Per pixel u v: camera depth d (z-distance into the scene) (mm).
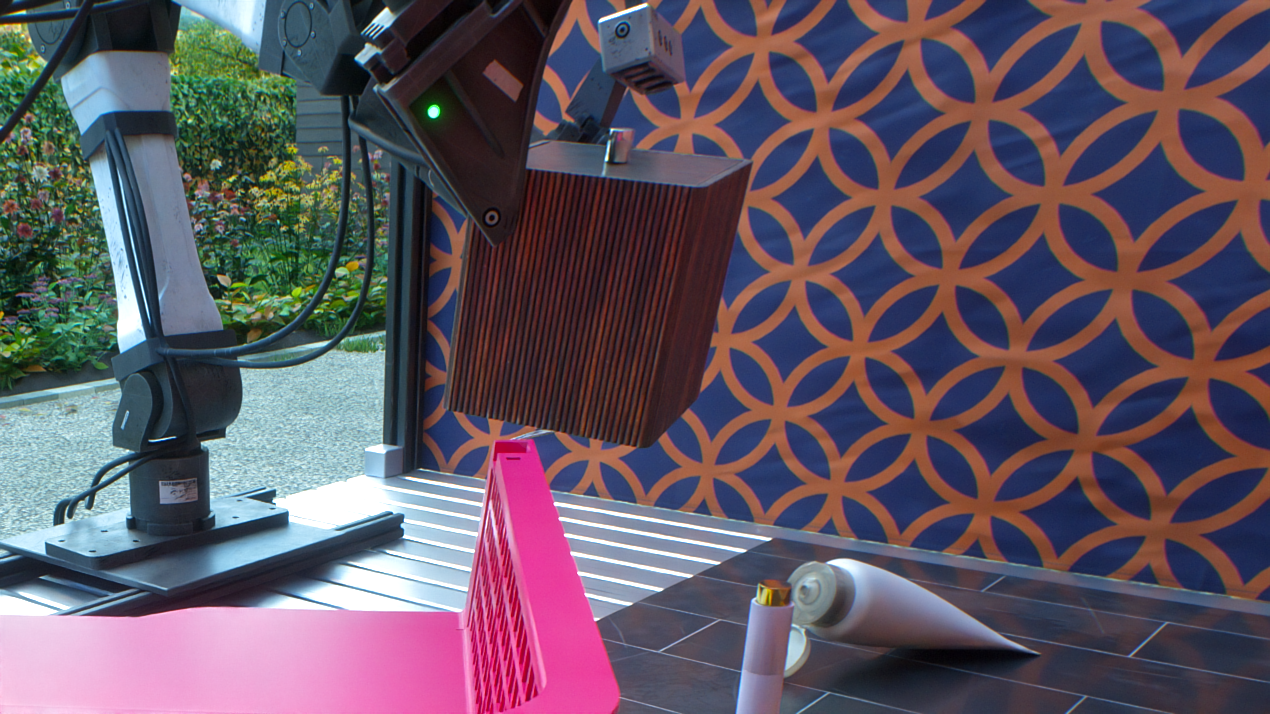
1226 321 921
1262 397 919
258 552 1029
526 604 269
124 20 960
